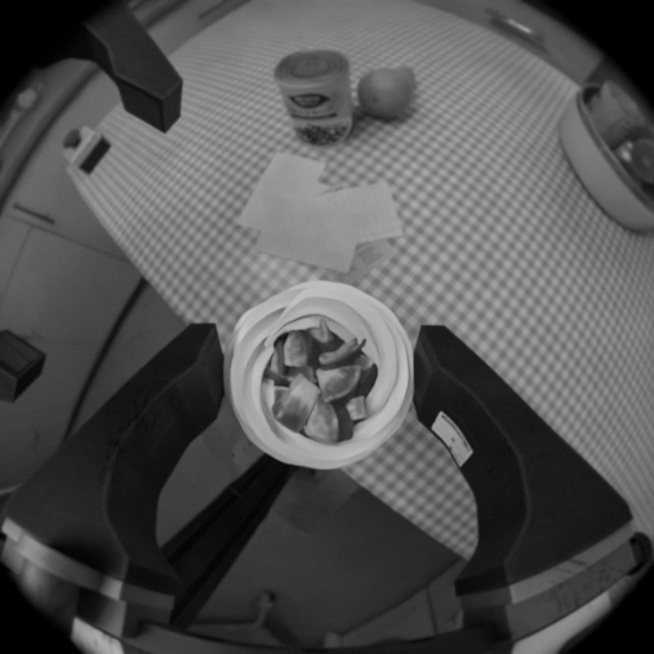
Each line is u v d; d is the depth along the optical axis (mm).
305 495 623
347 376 85
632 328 236
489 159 275
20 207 436
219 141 324
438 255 279
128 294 1131
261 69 328
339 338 87
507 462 57
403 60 298
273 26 338
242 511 296
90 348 1094
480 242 273
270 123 315
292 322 86
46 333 805
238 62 337
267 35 336
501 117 275
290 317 86
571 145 233
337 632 1015
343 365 87
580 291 252
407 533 1021
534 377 257
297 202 298
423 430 271
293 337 87
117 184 348
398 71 234
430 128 287
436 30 295
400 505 268
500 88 276
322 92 212
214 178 320
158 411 67
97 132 378
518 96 271
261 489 361
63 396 1065
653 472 210
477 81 281
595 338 246
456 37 289
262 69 327
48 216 556
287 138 310
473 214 275
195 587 169
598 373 243
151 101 55
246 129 320
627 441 227
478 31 284
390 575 1013
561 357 253
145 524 54
